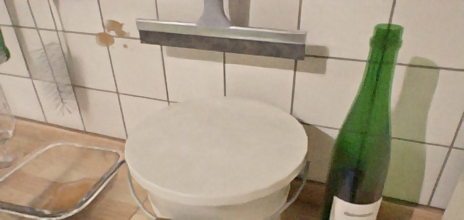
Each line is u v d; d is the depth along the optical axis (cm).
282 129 39.4
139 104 59.7
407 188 48.3
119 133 65.5
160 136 38.2
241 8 44.4
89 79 61.3
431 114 42.1
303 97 47.4
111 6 51.8
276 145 36.3
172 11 48.3
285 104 48.9
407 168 46.8
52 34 59.2
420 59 39.5
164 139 37.6
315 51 43.5
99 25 54.5
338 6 39.9
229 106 45.2
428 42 38.3
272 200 34.2
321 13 41.0
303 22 42.3
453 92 39.9
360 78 43.1
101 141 67.3
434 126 42.6
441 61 38.7
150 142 37.1
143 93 58.0
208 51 49.3
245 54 42.9
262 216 34.6
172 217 34.3
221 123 40.9
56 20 57.3
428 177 46.3
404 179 47.8
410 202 49.6
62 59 61.3
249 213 33.0
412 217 49.3
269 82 48.2
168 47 51.5
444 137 42.8
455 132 42.2
